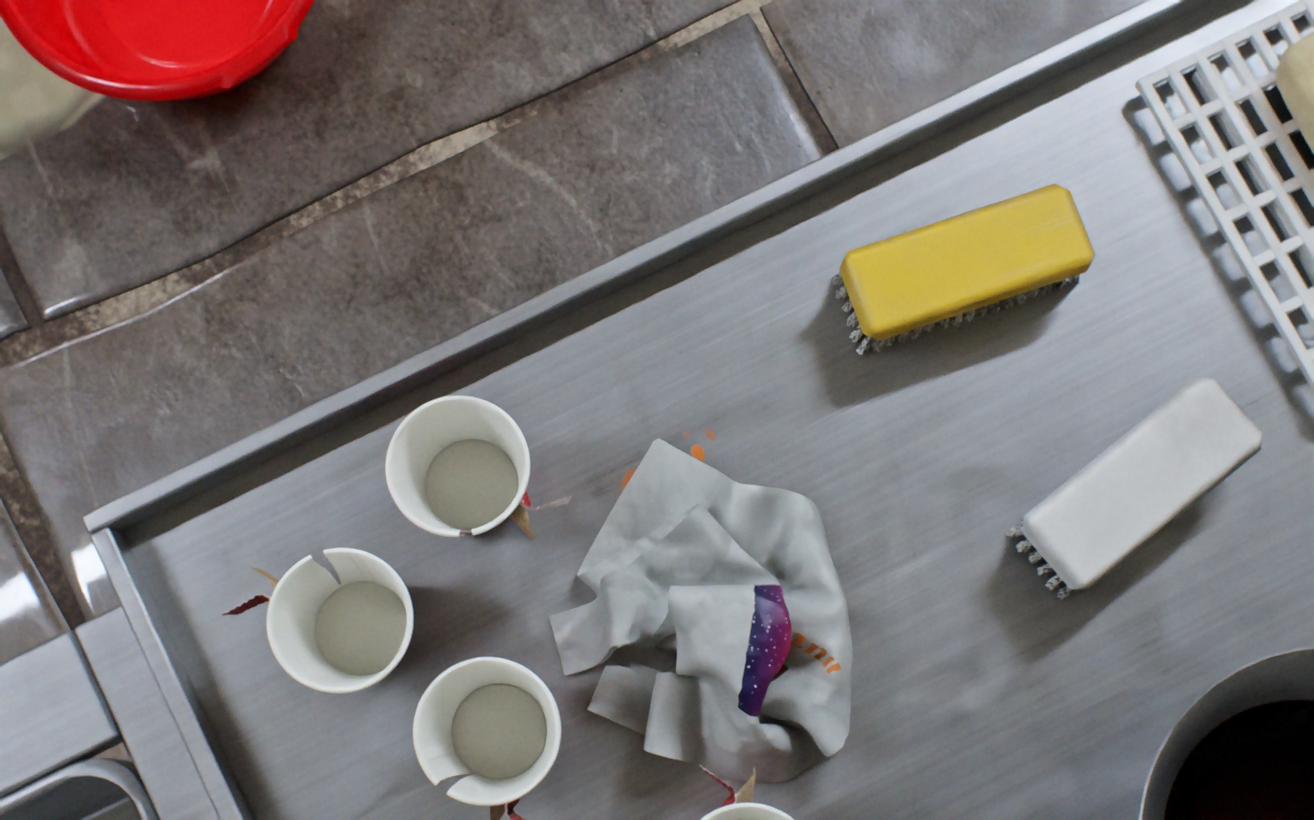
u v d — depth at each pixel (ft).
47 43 6.883
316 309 7.142
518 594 4.032
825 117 7.263
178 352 7.118
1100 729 3.973
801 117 7.265
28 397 7.094
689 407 4.099
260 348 7.118
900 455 4.077
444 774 3.734
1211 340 4.115
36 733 4.119
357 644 3.992
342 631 3.997
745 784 3.754
